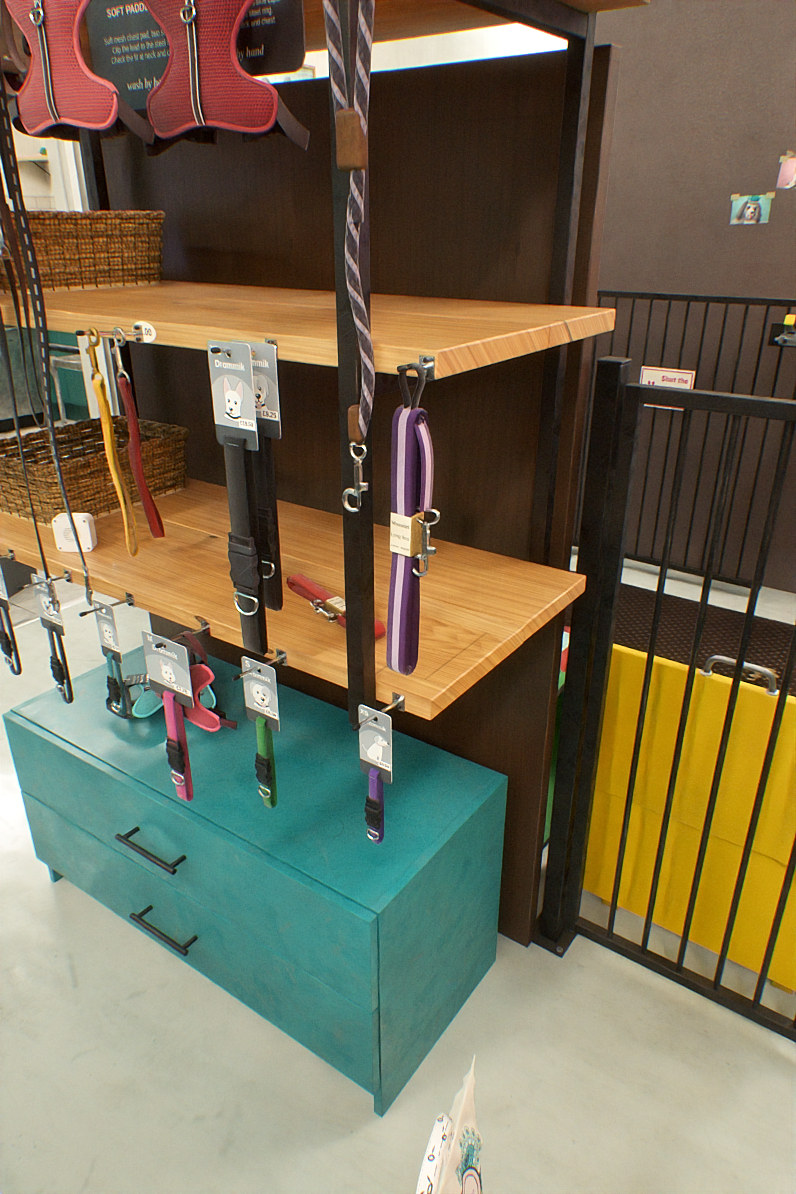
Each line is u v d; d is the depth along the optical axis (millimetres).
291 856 1321
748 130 2890
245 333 910
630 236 3236
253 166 1444
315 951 1315
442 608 1163
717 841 1599
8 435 5757
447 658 1032
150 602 1205
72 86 759
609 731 1618
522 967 1692
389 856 1320
